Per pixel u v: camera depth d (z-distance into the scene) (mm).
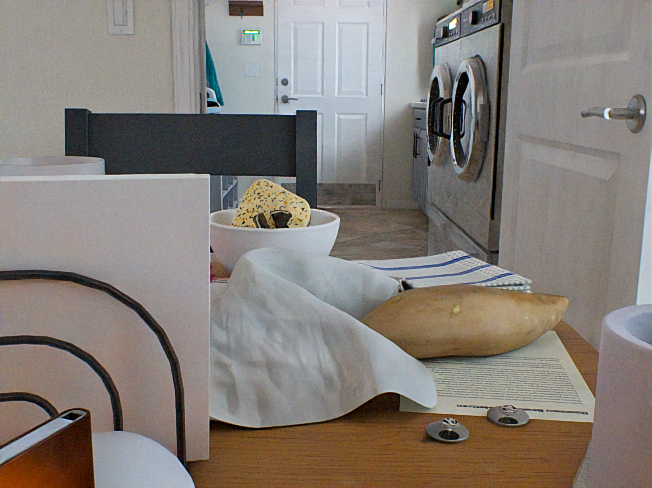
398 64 6075
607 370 287
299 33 6015
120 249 306
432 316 510
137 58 1971
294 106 6129
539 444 409
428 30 6025
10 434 345
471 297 523
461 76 3038
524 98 1841
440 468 382
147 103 1995
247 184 6252
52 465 197
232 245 686
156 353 338
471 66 2842
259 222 707
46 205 289
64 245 299
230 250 691
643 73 1178
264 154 1135
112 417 352
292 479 370
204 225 308
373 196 6291
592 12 1404
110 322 324
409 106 6146
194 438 371
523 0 1853
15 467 185
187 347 340
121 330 327
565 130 1541
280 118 1129
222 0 5949
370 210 6225
